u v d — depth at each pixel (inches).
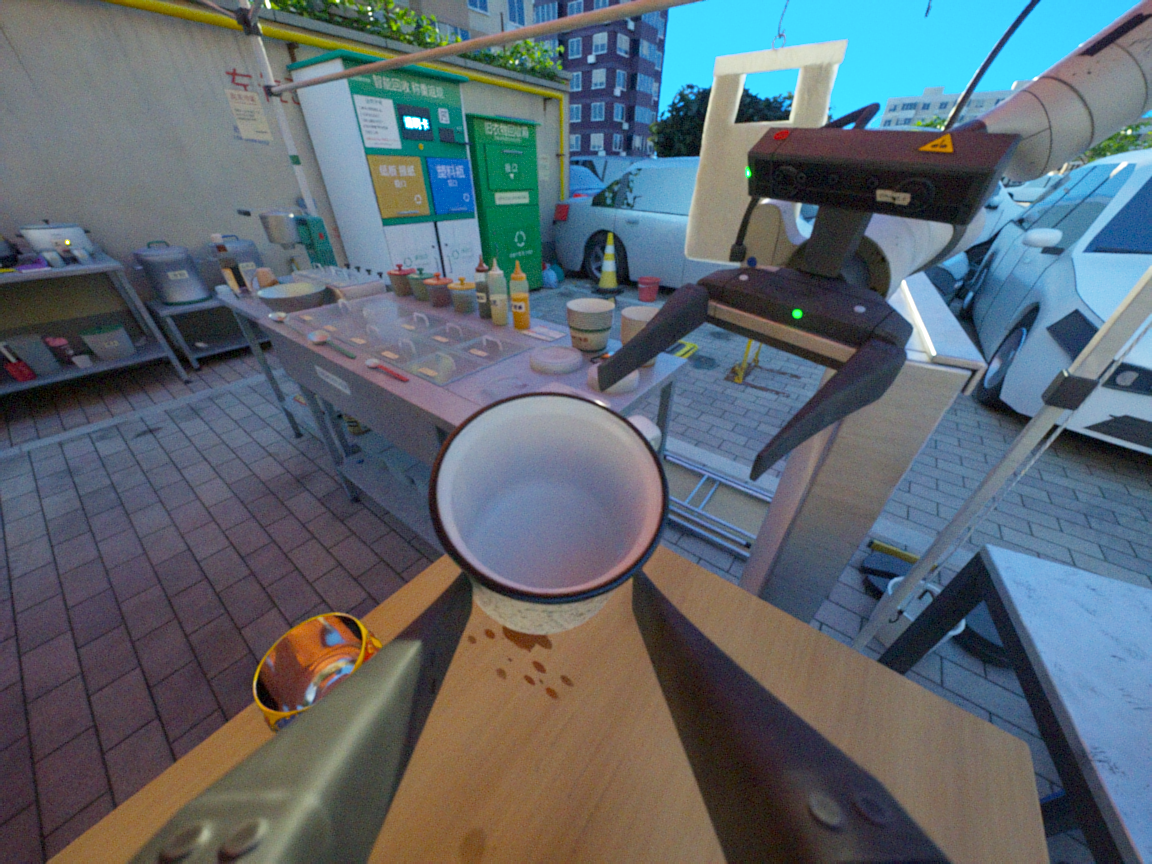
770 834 2.21
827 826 2.07
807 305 9.27
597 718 12.98
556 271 212.75
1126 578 59.52
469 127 142.41
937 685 46.54
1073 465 83.16
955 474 80.03
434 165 132.48
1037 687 15.56
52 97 89.79
